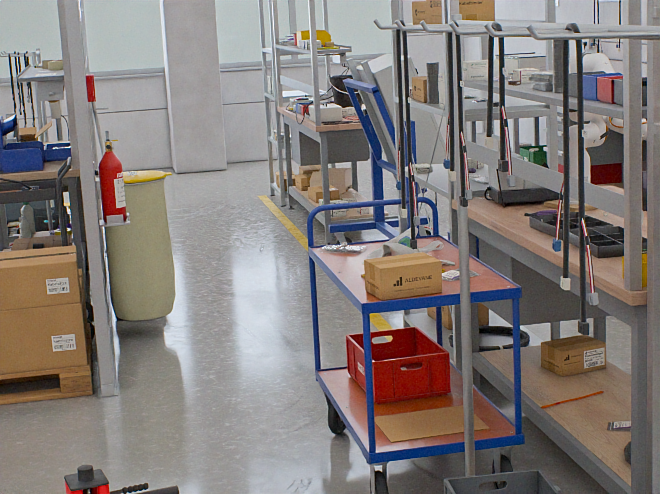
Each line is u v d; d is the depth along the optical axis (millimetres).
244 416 5213
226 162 13433
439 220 9427
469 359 3719
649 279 3442
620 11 9456
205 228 9621
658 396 3496
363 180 11667
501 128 2684
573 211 4756
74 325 5542
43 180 6700
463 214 3624
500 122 2683
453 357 5492
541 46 11331
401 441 4115
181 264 8335
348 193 9710
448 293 3994
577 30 2421
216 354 6156
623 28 2393
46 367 5554
